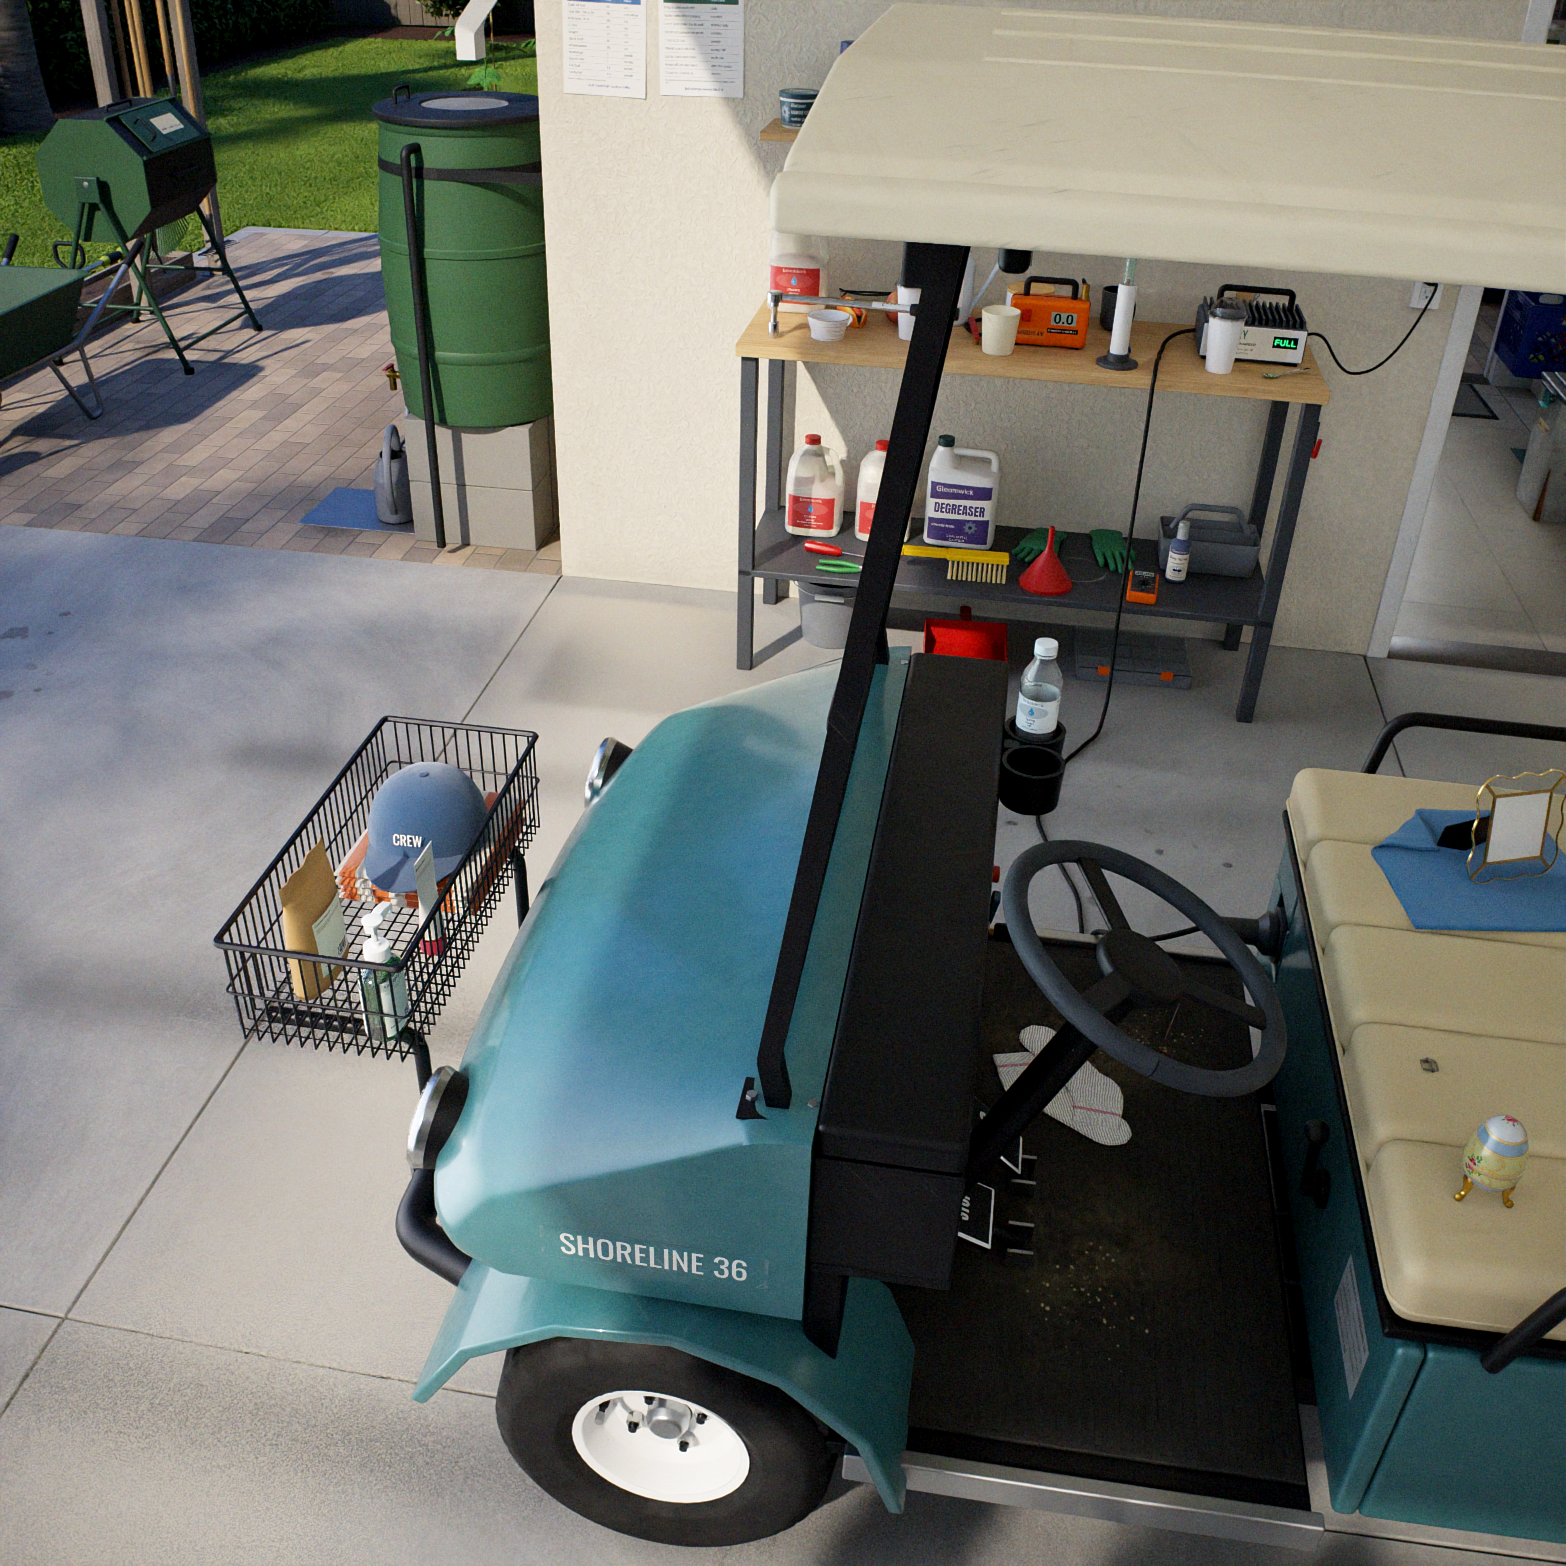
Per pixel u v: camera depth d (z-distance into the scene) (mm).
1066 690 4095
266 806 3527
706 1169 1590
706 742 2371
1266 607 3790
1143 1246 2126
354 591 4491
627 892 2052
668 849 2114
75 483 5153
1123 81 1228
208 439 5529
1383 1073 1814
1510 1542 2067
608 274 4098
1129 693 4090
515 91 12442
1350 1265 1835
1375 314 3821
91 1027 2878
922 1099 1598
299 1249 2452
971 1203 2090
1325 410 3972
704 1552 2039
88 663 4084
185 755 3704
